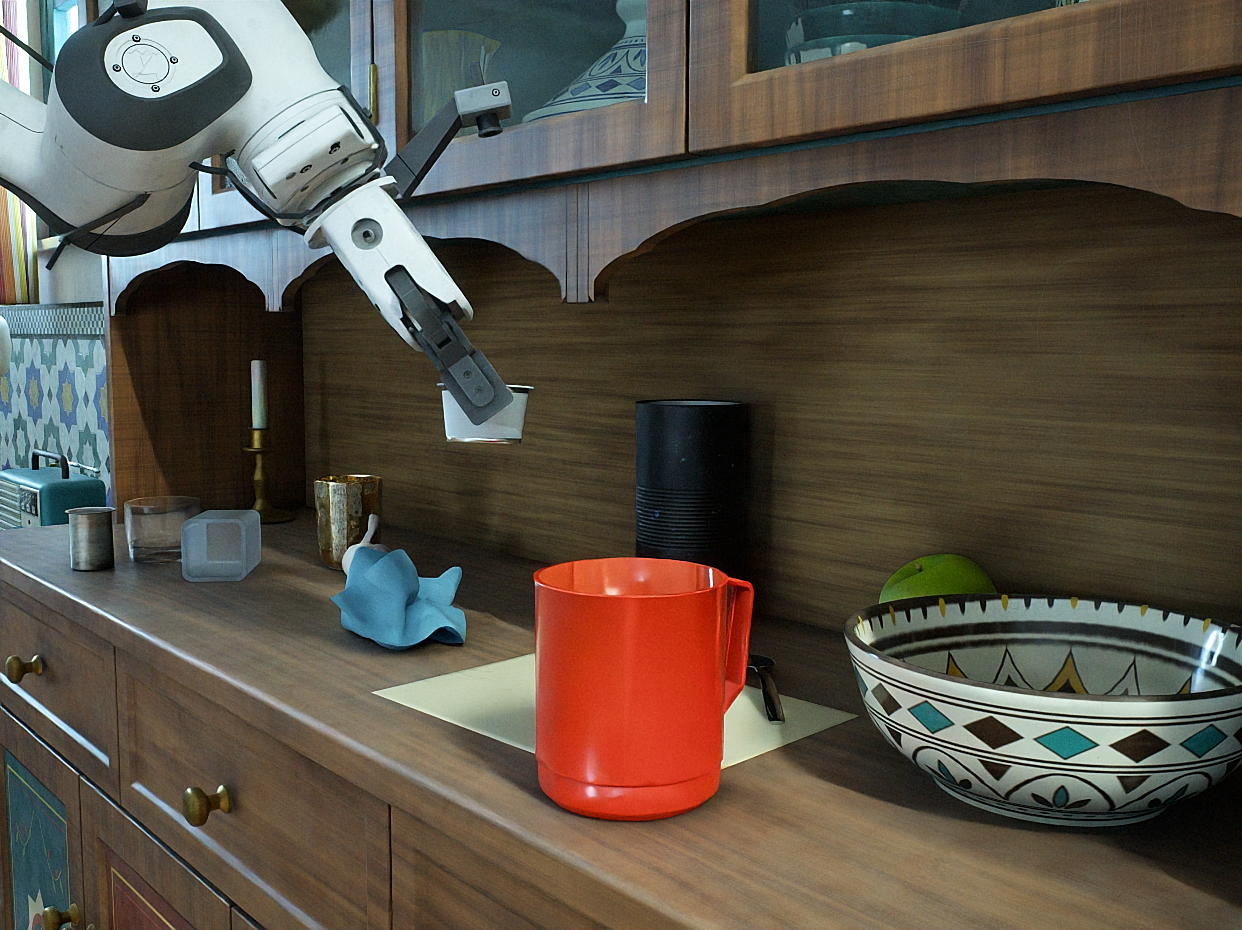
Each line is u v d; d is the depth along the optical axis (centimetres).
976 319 94.0
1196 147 53.6
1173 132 54.3
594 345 129.2
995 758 61.4
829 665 95.5
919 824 64.5
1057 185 86.4
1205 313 80.8
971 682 60.8
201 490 172.1
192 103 72.4
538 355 136.8
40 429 288.3
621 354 126.0
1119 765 59.5
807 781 70.6
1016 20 57.7
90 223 79.2
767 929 53.0
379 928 80.4
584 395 131.0
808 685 90.0
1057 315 88.8
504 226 93.2
